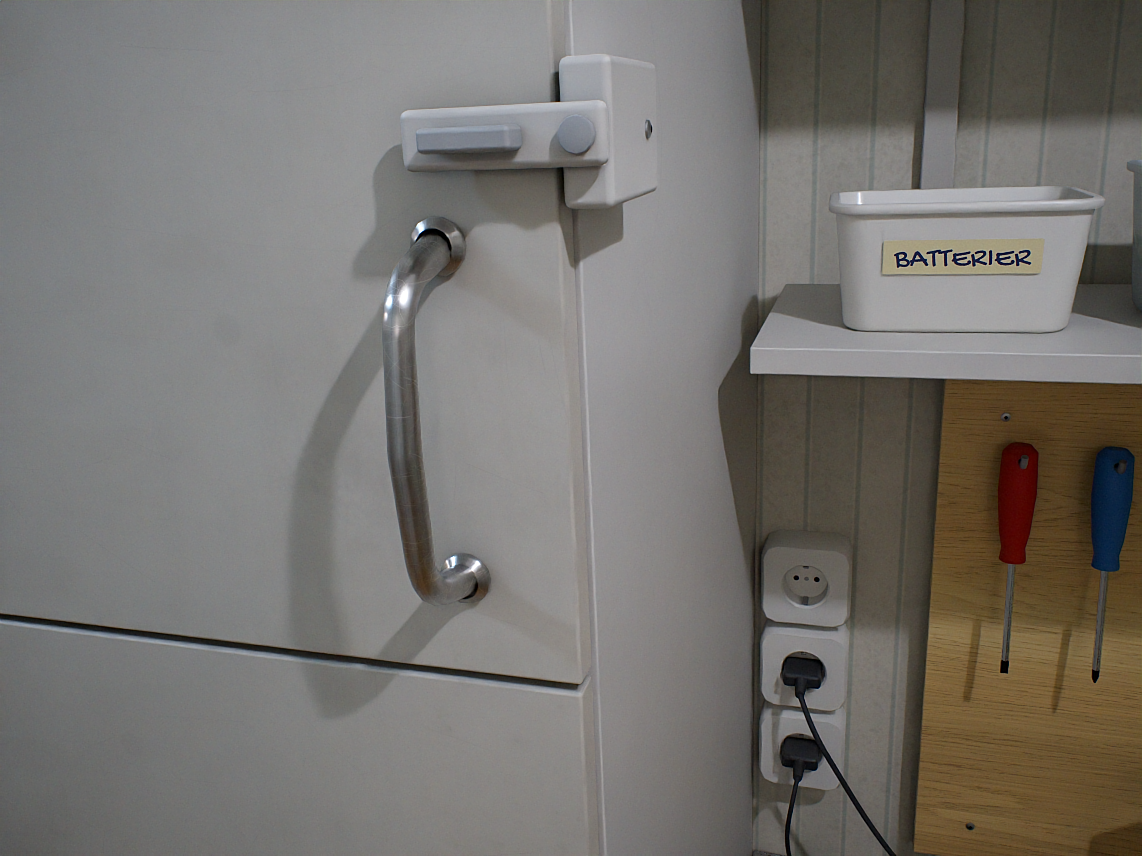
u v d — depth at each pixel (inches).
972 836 37.90
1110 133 30.86
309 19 13.45
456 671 16.18
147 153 14.77
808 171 33.73
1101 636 32.47
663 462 20.30
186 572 16.94
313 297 14.68
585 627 15.37
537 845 16.48
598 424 15.30
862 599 37.64
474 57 12.95
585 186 12.87
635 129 13.77
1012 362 23.60
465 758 16.38
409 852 17.34
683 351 21.91
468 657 15.77
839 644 36.91
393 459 12.96
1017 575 34.51
